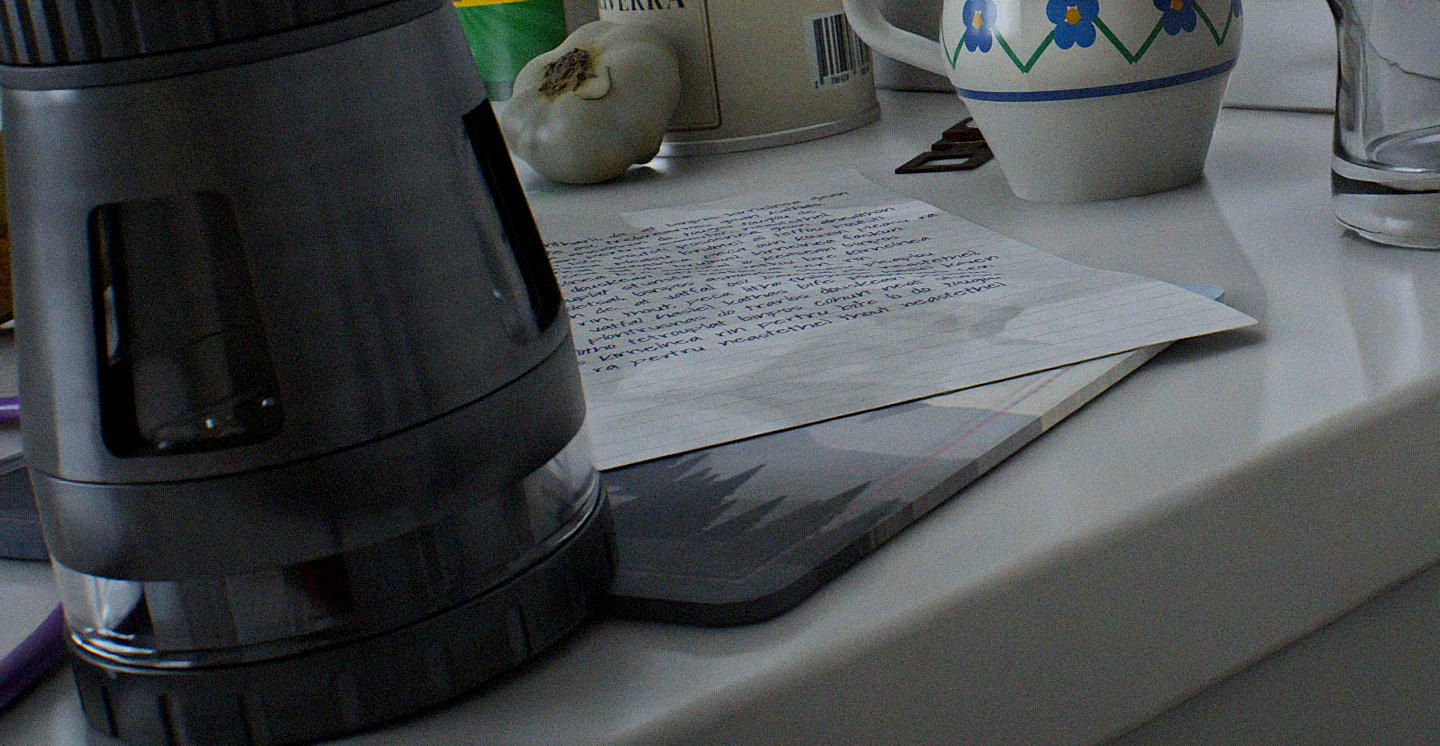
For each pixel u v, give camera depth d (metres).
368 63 0.250
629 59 0.586
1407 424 0.338
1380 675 0.341
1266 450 0.317
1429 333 0.367
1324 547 0.324
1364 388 0.340
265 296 0.242
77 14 0.240
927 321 0.393
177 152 0.241
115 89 0.240
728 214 0.528
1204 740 0.314
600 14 0.640
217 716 0.247
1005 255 0.454
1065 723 0.288
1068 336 0.373
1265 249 0.438
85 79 0.241
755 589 0.273
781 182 0.566
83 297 0.243
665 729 0.245
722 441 0.334
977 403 0.342
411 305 0.250
